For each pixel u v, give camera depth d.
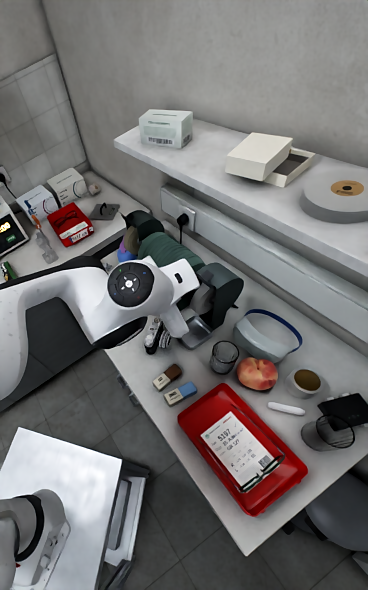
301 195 0.448
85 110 1.223
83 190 1.407
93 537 0.679
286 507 0.559
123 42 0.785
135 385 0.785
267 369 0.643
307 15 0.419
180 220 0.914
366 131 0.436
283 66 0.483
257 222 0.734
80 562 0.658
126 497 1.200
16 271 1.221
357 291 0.585
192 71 0.645
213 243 0.897
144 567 1.225
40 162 1.415
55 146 1.401
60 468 0.789
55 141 1.385
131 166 1.151
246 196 0.498
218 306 0.683
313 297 0.664
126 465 0.820
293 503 0.560
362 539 0.853
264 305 0.820
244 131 0.617
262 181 0.509
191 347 0.783
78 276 0.437
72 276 0.435
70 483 0.760
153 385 0.772
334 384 0.659
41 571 0.654
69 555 0.671
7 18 1.020
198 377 0.752
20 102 1.203
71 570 0.654
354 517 0.877
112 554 1.164
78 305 0.441
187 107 0.719
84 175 1.549
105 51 0.876
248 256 0.782
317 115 0.481
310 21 0.420
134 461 1.471
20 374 0.300
